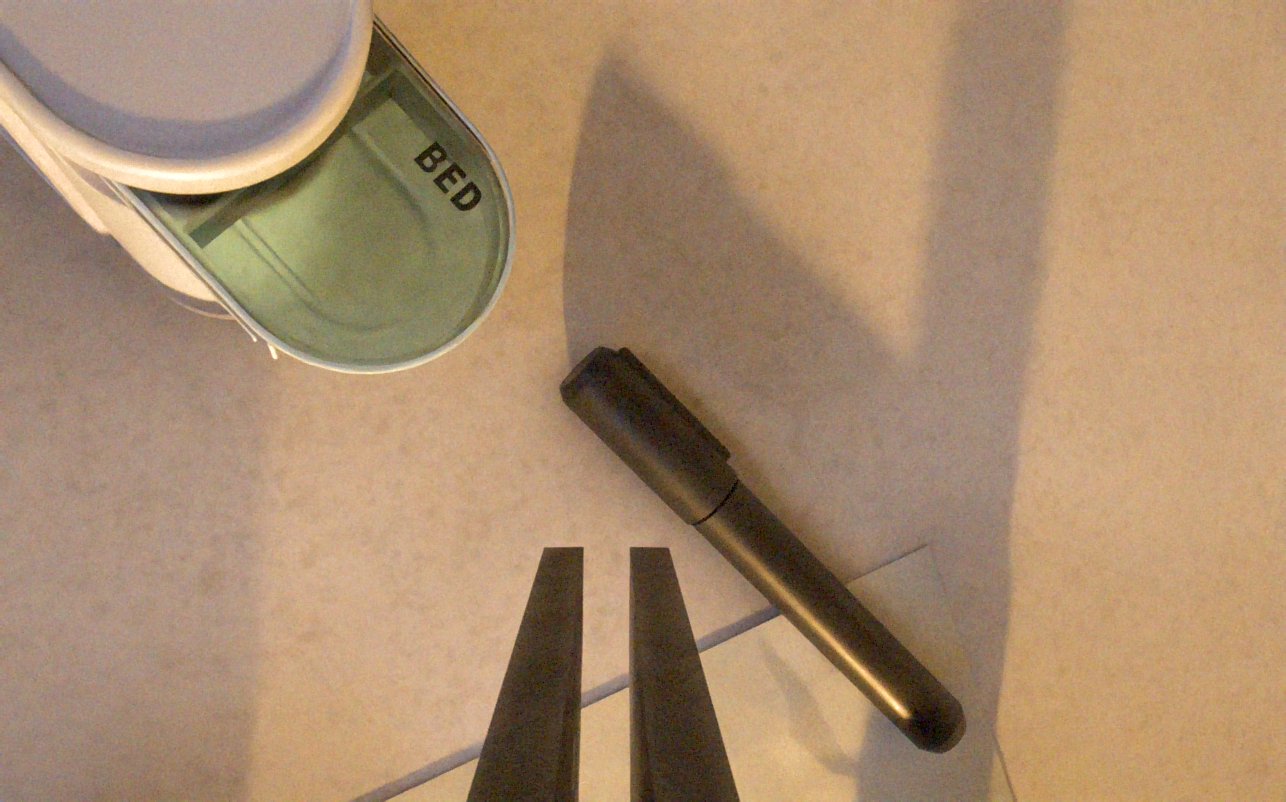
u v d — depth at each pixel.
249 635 0.226
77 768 0.214
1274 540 0.322
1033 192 0.298
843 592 0.256
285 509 0.229
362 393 0.236
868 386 0.278
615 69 0.259
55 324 0.216
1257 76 0.328
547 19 0.253
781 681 0.265
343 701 0.231
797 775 0.265
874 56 0.283
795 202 0.273
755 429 0.267
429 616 0.238
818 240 0.275
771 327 0.269
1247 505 0.319
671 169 0.262
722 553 0.252
